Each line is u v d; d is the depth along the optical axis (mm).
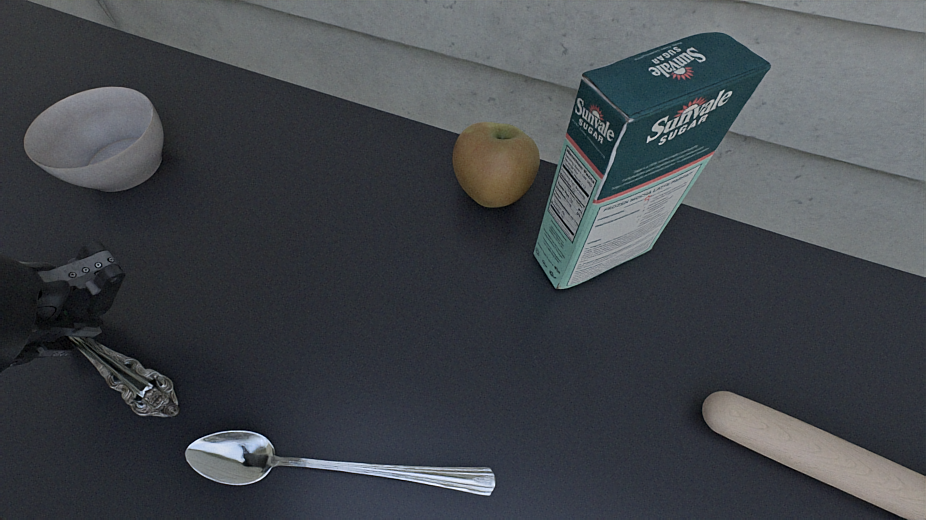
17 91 498
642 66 235
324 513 283
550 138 804
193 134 461
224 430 310
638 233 331
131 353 340
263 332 348
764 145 662
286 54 915
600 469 295
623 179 260
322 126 465
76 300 298
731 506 284
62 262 382
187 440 307
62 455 303
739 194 732
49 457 303
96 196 420
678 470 294
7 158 446
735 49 244
